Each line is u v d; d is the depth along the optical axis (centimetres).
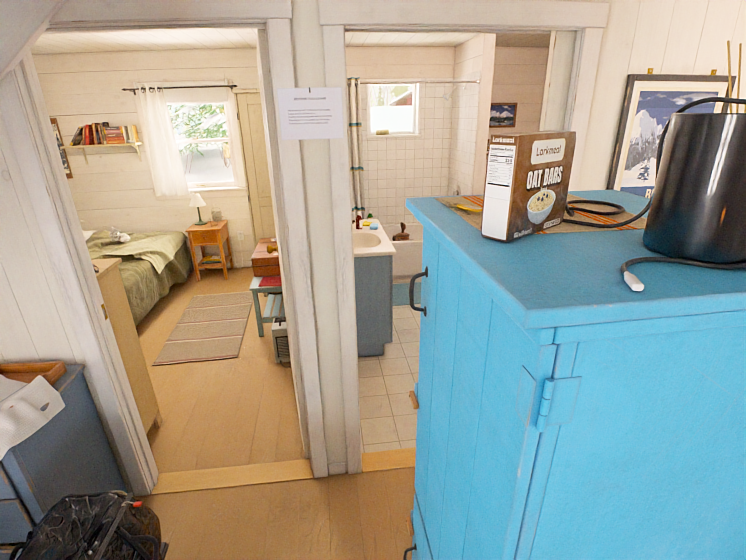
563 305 35.3
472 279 54.8
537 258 46.7
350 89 355.1
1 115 125.1
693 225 42.8
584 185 158.4
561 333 36.2
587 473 45.4
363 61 415.1
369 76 421.2
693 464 47.3
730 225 40.7
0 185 132.9
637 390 41.3
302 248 152.9
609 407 41.7
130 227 451.2
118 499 117.0
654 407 42.6
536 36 369.1
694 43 142.1
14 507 129.2
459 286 60.7
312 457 194.1
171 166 416.8
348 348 172.5
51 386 142.5
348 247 155.0
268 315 327.3
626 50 140.4
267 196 366.2
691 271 42.0
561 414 41.0
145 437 191.4
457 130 430.6
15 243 140.8
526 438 42.2
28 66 125.2
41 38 310.6
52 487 138.9
